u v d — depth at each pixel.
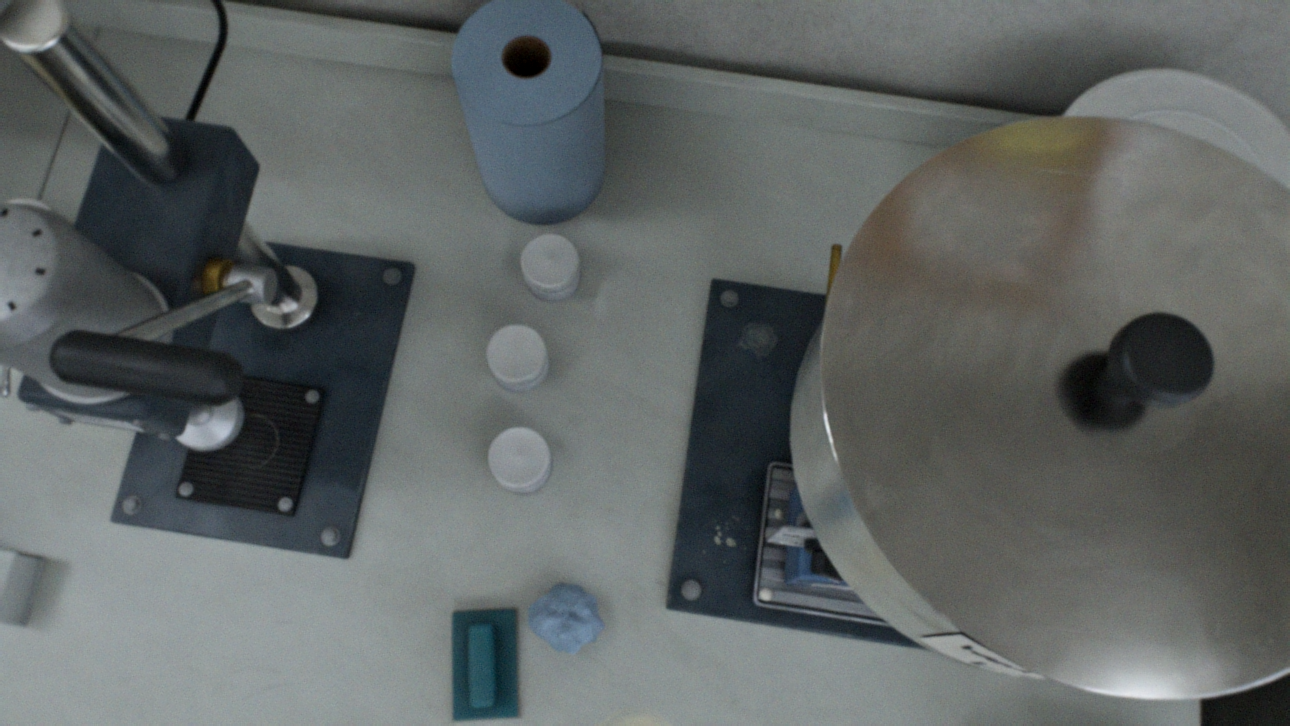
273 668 0.890
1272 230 0.406
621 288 0.996
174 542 0.920
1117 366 0.357
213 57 0.937
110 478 0.935
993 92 1.001
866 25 0.931
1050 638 0.360
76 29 0.556
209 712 0.878
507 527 0.928
